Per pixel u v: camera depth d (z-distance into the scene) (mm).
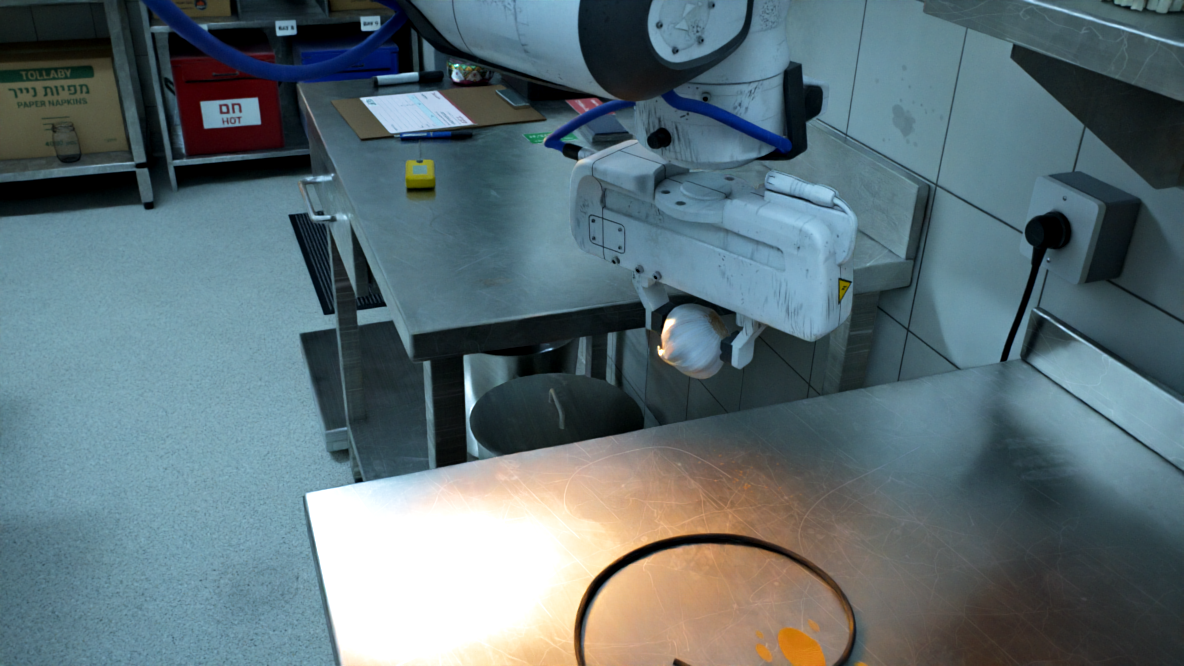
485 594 778
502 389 1864
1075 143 1064
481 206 1445
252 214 3716
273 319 3037
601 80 502
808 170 1504
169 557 2136
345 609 761
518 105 1830
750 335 659
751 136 581
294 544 2180
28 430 2517
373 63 3941
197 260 3372
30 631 1950
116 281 3226
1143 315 1016
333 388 2567
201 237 3531
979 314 1238
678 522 857
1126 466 942
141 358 2825
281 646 1932
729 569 809
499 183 1525
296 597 2044
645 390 2302
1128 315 1033
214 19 3716
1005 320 1198
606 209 692
